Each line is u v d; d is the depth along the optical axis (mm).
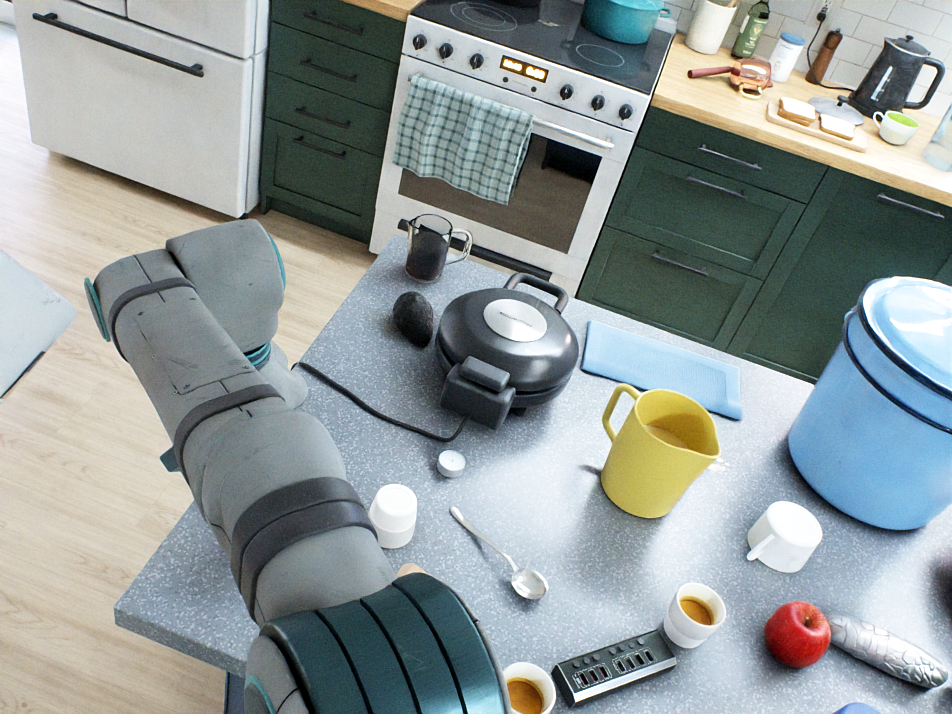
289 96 2846
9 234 2804
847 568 1237
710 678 1051
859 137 2508
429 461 1215
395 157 2737
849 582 1218
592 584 1118
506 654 1015
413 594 378
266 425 438
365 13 2599
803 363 2893
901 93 2654
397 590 383
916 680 1091
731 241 2704
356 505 425
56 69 2892
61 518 2069
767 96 2650
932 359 1140
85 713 1748
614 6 2651
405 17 2548
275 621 367
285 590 386
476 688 353
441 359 1301
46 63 2889
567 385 1405
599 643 1053
